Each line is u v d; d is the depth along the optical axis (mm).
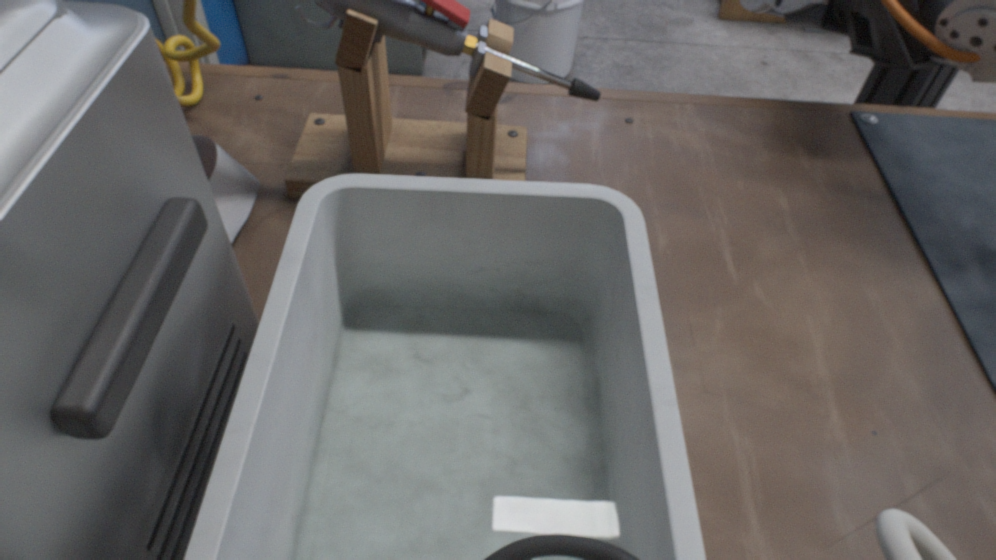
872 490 351
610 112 567
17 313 166
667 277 445
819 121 572
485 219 350
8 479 166
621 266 327
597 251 361
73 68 196
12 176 165
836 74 2329
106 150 199
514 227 354
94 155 193
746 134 555
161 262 216
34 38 188
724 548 328
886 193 512
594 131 549
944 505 347
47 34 193
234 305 304
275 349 269
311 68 2215
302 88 572
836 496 348
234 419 247
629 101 579
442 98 570
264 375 260
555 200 340
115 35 209
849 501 346
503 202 341
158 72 226
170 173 238
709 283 443
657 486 246
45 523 182
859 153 544
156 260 216
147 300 207
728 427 372
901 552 132
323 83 578
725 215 488
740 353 406
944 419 381
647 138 545
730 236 473
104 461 208
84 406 181
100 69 197
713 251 463
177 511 259
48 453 181
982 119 579
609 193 339
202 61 1869
